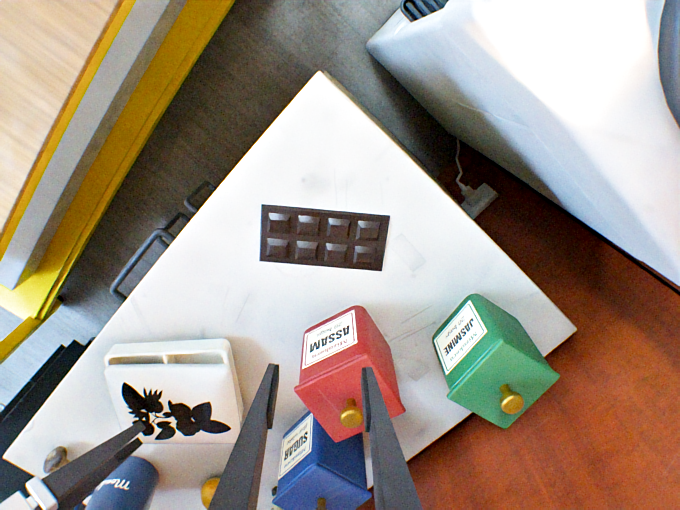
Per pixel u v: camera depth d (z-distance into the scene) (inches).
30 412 42.98
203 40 39.96
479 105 20.08
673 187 12.41
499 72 13.04
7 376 61.11
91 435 23.03
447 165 50.26
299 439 20.92
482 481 20.65
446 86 23.32
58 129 24.30
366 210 18.37
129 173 50.08
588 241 25.66
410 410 22.49
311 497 19.10
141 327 20.41
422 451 25.08
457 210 18.41
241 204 18.20
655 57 11.03
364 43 45.21
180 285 19.58
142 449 23.42
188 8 38.45
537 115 13.44
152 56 39.51
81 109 37.86
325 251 18.85
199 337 20.64
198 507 25.26
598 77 11.23
